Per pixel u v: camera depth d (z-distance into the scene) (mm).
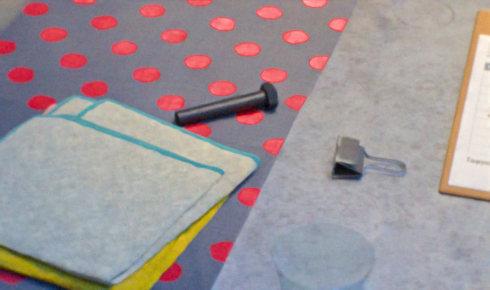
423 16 1143
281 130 999
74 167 931
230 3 1151
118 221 885
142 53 1082
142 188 914
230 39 1103
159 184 918
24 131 974
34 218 885
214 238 897
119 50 1085
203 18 1129
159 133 979
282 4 1151
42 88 1039
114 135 964
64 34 1104
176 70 1063
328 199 936
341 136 970
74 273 843
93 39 1098
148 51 1085
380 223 916
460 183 946
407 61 1085
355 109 1027
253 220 915
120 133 971
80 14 1131
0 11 1113
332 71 1070
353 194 941
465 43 1109
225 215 917
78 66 1065
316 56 1085
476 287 865
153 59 1075
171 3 1148
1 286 854
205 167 934
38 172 926
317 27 1122
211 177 923
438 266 881
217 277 867
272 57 1082
